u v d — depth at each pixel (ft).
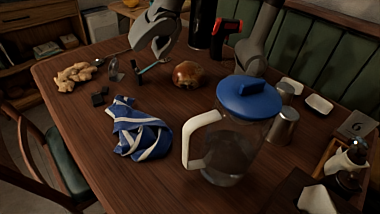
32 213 2.922
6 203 2.987
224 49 2.539
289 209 0.826
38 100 4.684
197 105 1.705
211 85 1.930
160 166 1.257
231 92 0.818
